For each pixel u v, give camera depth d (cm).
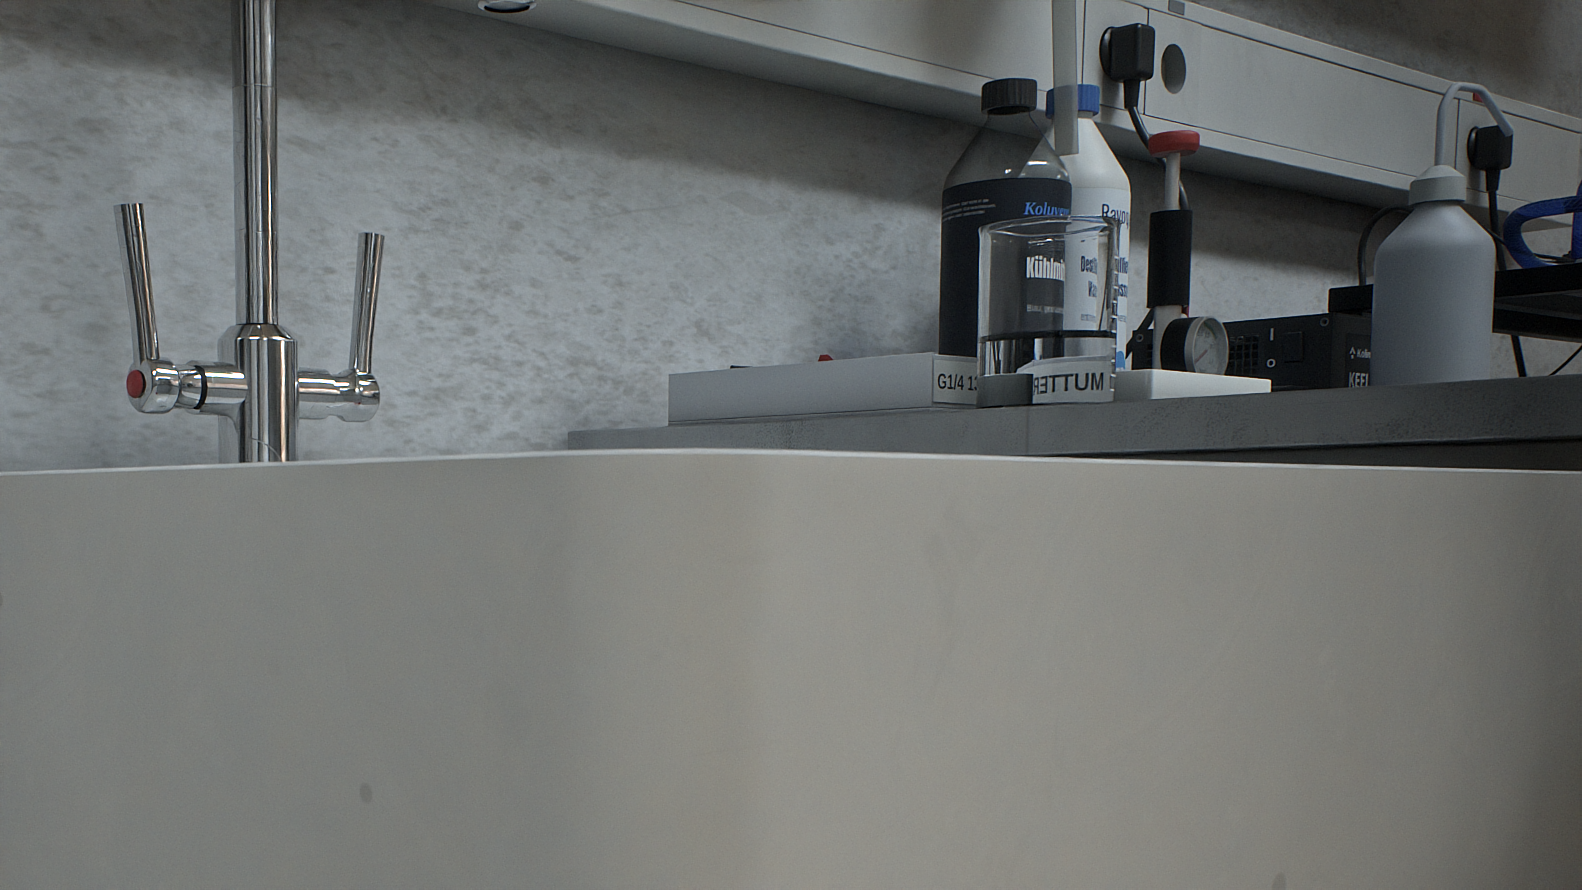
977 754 47.9
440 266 115.6
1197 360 121.1
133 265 93.0
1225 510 54.6
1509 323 180.1
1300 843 59.6
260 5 96.5
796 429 107.9
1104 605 51.0
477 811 45.4
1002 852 49.0
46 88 98.0
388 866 48.2
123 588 56.4
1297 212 184.7
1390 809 63.4
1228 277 177.1
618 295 125.7
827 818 44.2
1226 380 108.3
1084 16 148.6
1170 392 104.1
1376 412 84.3
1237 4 175.3
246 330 96.8
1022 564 48.3
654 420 128.5
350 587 48.2
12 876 63.5
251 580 51.5
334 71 109.7
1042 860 50.3
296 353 98.0
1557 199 207.5
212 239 104.8
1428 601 63.6
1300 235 185.4
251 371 96.5
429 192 114.7
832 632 43.6
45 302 98.4
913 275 146.5
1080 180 137.7
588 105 123.1
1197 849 55.5
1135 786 53.0
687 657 41.6
